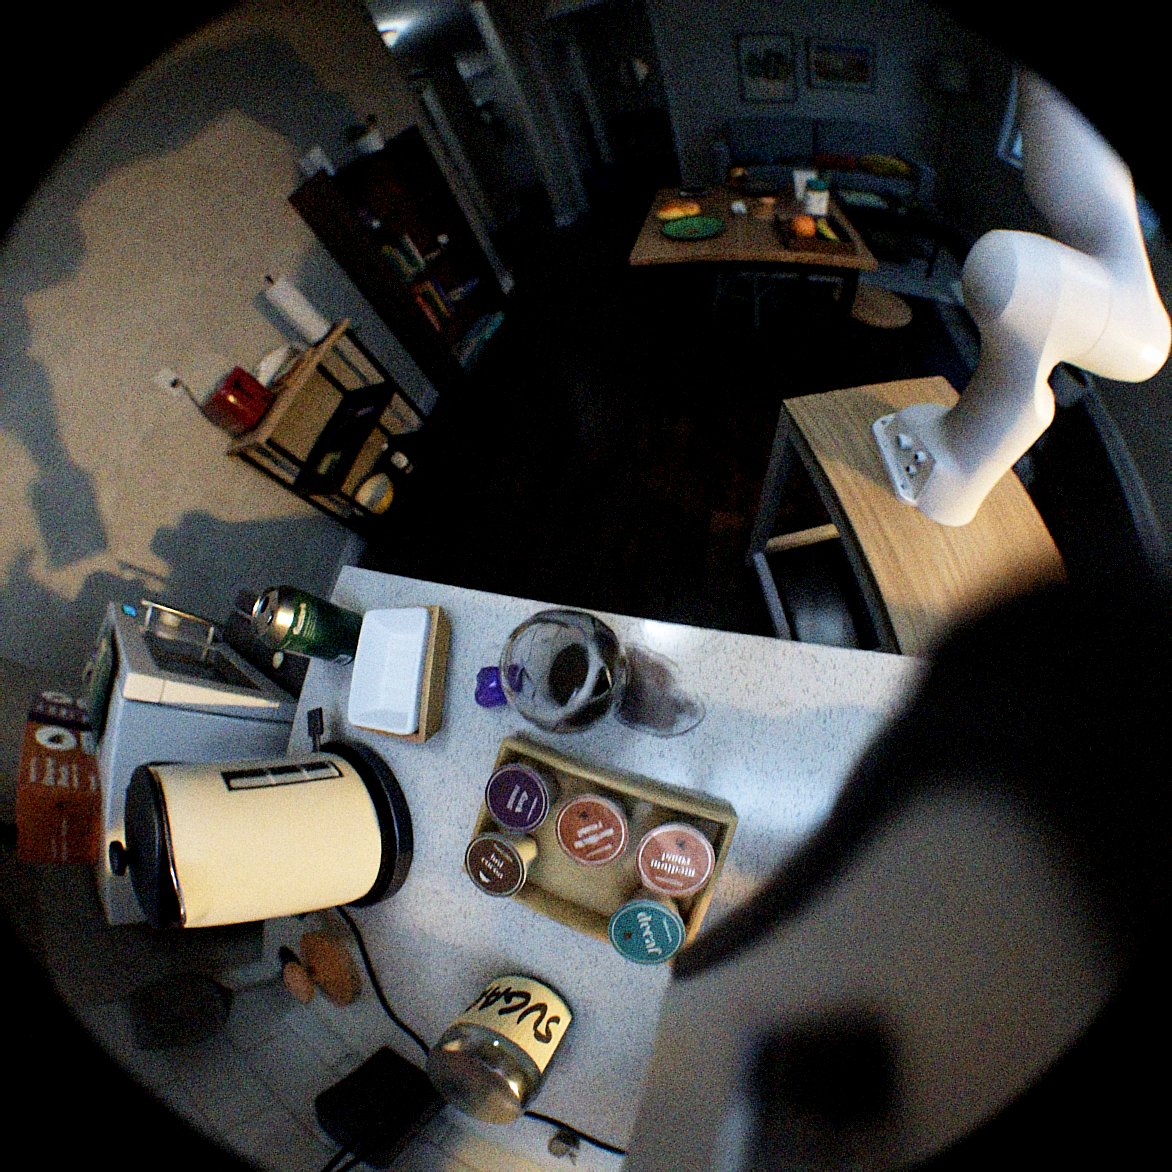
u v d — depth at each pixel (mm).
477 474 1716
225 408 812
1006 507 368
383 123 1003
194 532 958
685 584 1233
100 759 187
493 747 296
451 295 1825
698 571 1236
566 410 1708
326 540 1573
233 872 135
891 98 975
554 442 1646
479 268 1882
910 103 926
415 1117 110
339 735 345
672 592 1236
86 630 578
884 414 486
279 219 860
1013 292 134
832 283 1606
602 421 1613
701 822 227
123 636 263
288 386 944
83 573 566
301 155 771
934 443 356
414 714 276
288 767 233
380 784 290
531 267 2610
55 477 435
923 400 471
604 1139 113
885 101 1027
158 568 834
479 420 1879
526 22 1074
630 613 1252
